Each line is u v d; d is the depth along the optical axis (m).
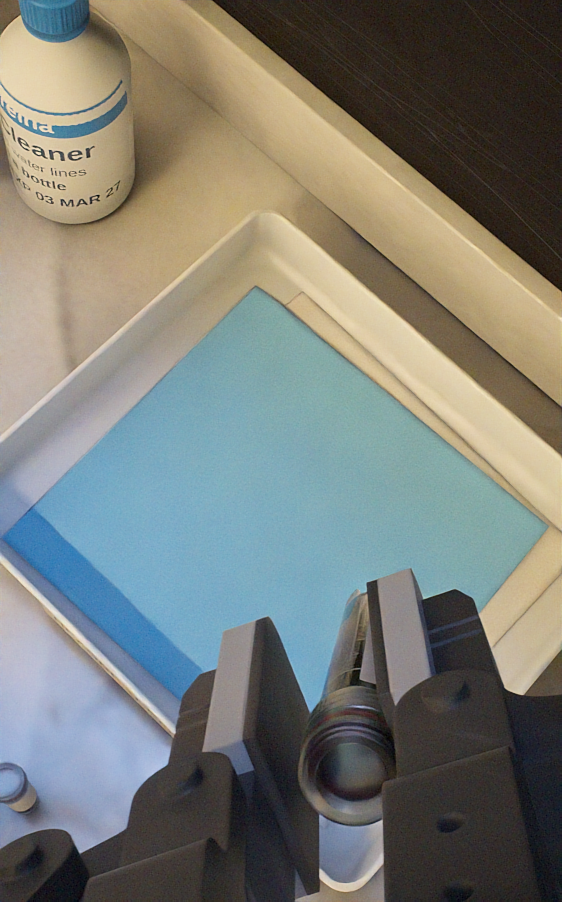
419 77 0.515
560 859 0.129
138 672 0.526
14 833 0.504
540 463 0.561
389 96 0.539
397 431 0.575
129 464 0.557
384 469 0.568
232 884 0.118
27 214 0.604
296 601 0.542
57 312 0.587
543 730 0.130
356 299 0.579
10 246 0.597
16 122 0.535
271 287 0.598
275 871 0.139
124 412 0.568
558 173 0.494
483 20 0.464
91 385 0.560
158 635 0.531
